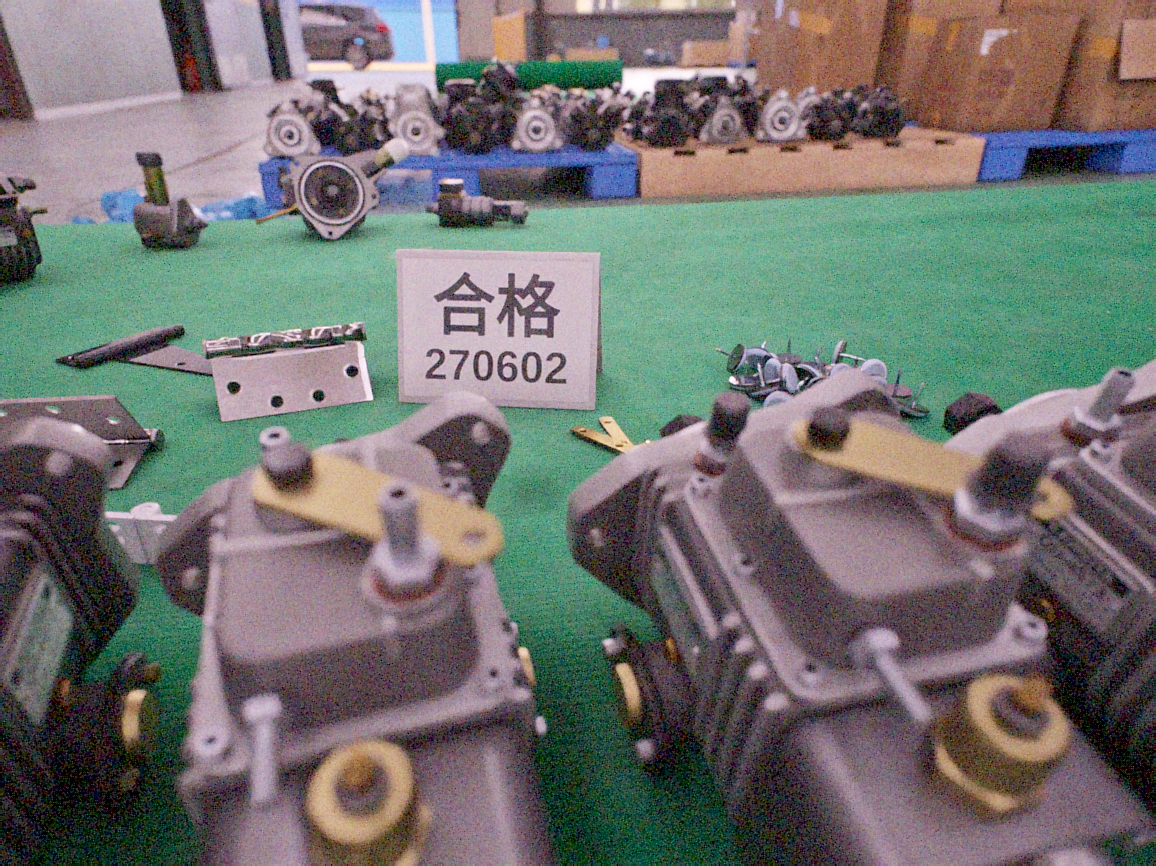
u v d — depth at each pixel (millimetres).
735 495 234
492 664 197
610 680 334
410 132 2184
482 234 1166
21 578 247
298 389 591
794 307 814
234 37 9394
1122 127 2448
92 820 278
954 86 2511
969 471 194
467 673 196
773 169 2315
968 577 192
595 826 272
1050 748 168
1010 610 205
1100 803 185
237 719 182
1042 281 885
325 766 161
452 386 593
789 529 206
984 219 1190
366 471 203
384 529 169
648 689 278
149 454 528
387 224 1241
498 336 582
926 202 1341
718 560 232
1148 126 2463
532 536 433
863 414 246
